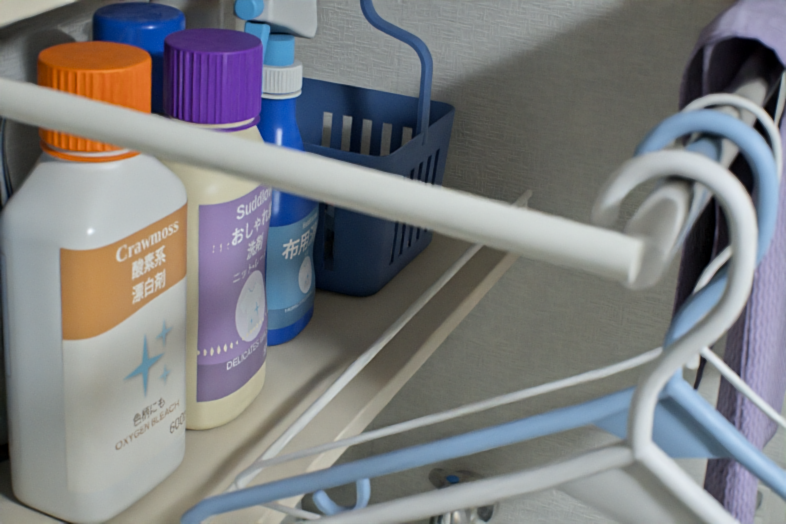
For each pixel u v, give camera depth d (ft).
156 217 2.306
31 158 3.237
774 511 3.920
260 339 2.784
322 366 2.993
